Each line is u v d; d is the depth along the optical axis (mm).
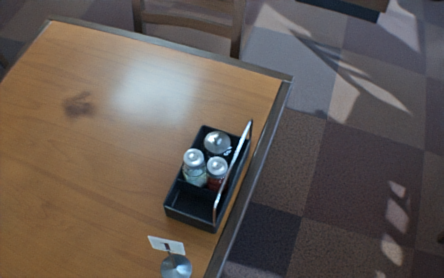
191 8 2260
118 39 1063
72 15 2263
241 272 1466
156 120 916
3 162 859
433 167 1688
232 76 984
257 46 2086
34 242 759
